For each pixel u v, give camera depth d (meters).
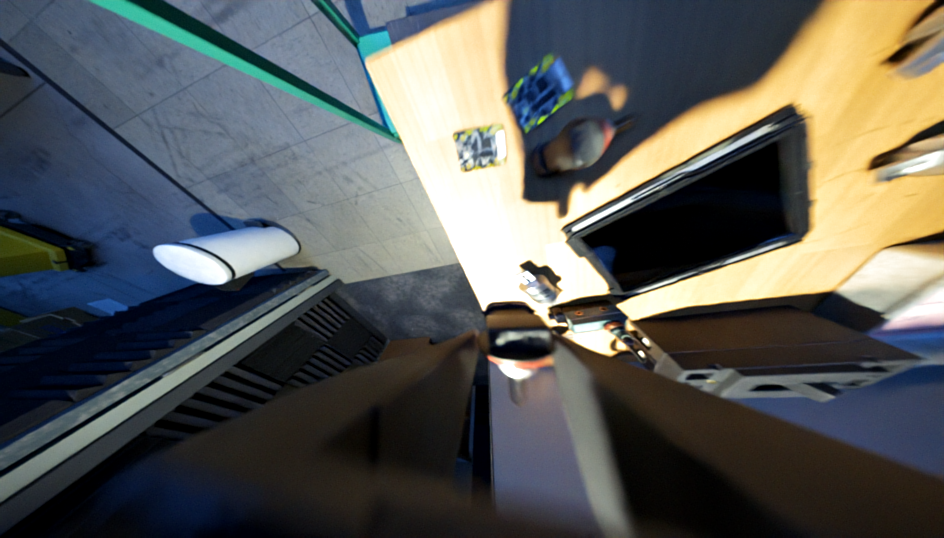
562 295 0.221
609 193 0.147
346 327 1.469
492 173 0.143
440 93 0.116
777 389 0.179
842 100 0.108
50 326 1.727
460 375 0.066
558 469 0.225
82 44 0.677
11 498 0.415
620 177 0.139
